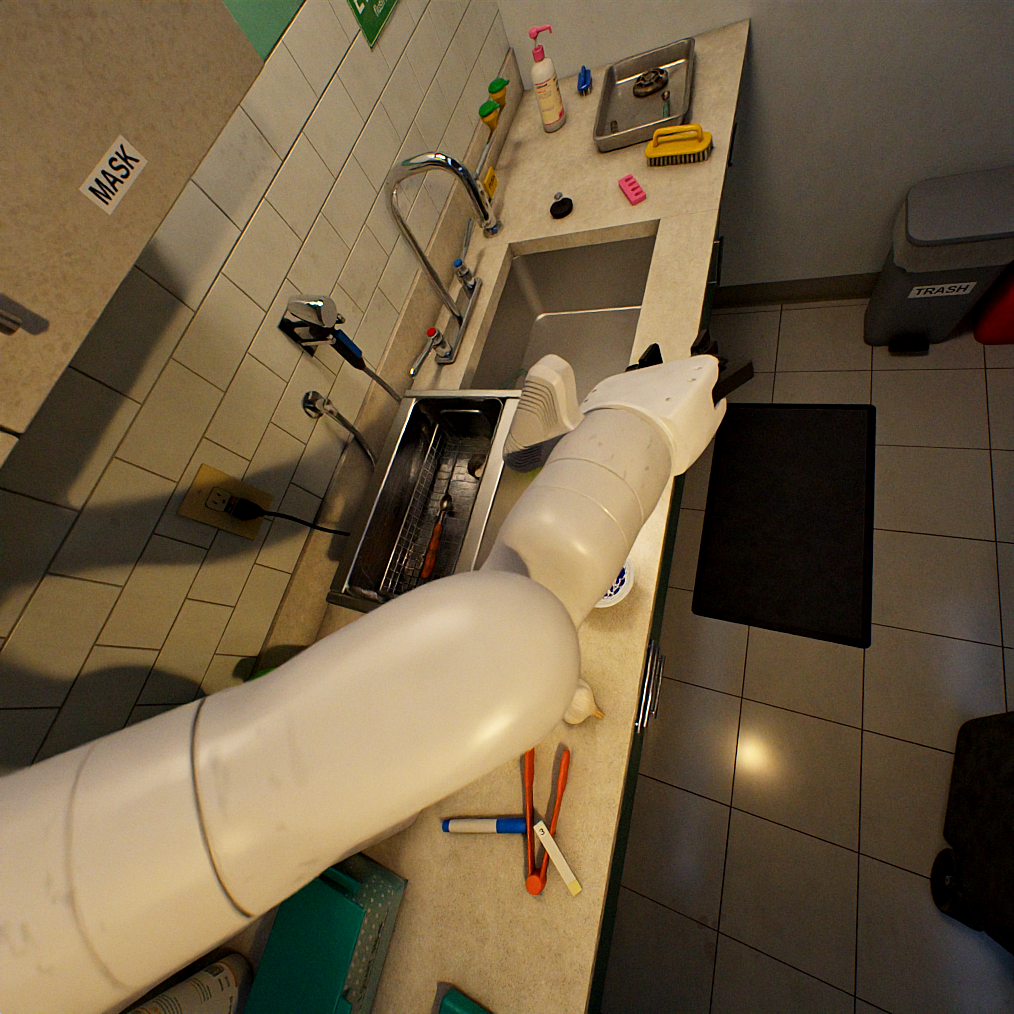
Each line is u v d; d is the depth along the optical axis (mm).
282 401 723
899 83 1086
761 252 1575
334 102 741
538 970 533
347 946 521
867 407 1478
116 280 279
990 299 1361
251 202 639
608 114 1100
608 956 1112
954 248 1159
